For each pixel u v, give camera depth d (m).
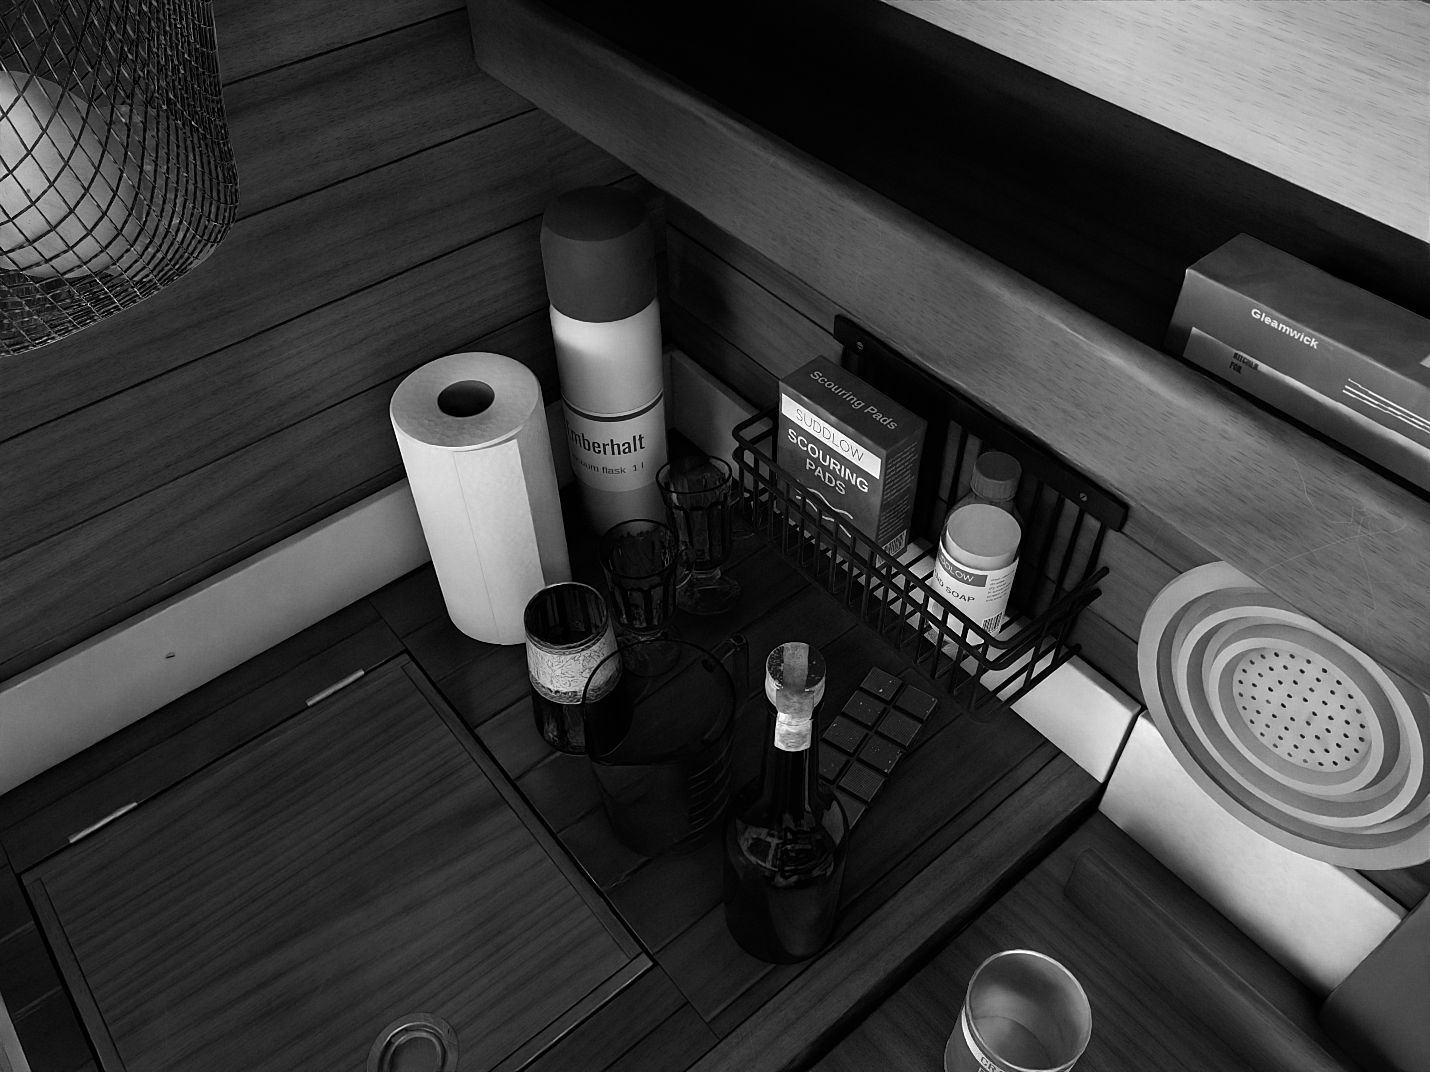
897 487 0.847
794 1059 0.773
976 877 0.854
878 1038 0.811
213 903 0.850
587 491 1.049
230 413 0.865
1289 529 0.461
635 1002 0.796
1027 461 0.803
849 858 0.866
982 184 0.667
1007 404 0.556
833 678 0.979
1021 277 0.525
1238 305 0.518
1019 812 0.890
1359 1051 0.787
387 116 0.809
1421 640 0.438
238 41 0.716
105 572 0.874
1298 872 0.779
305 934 0.833
